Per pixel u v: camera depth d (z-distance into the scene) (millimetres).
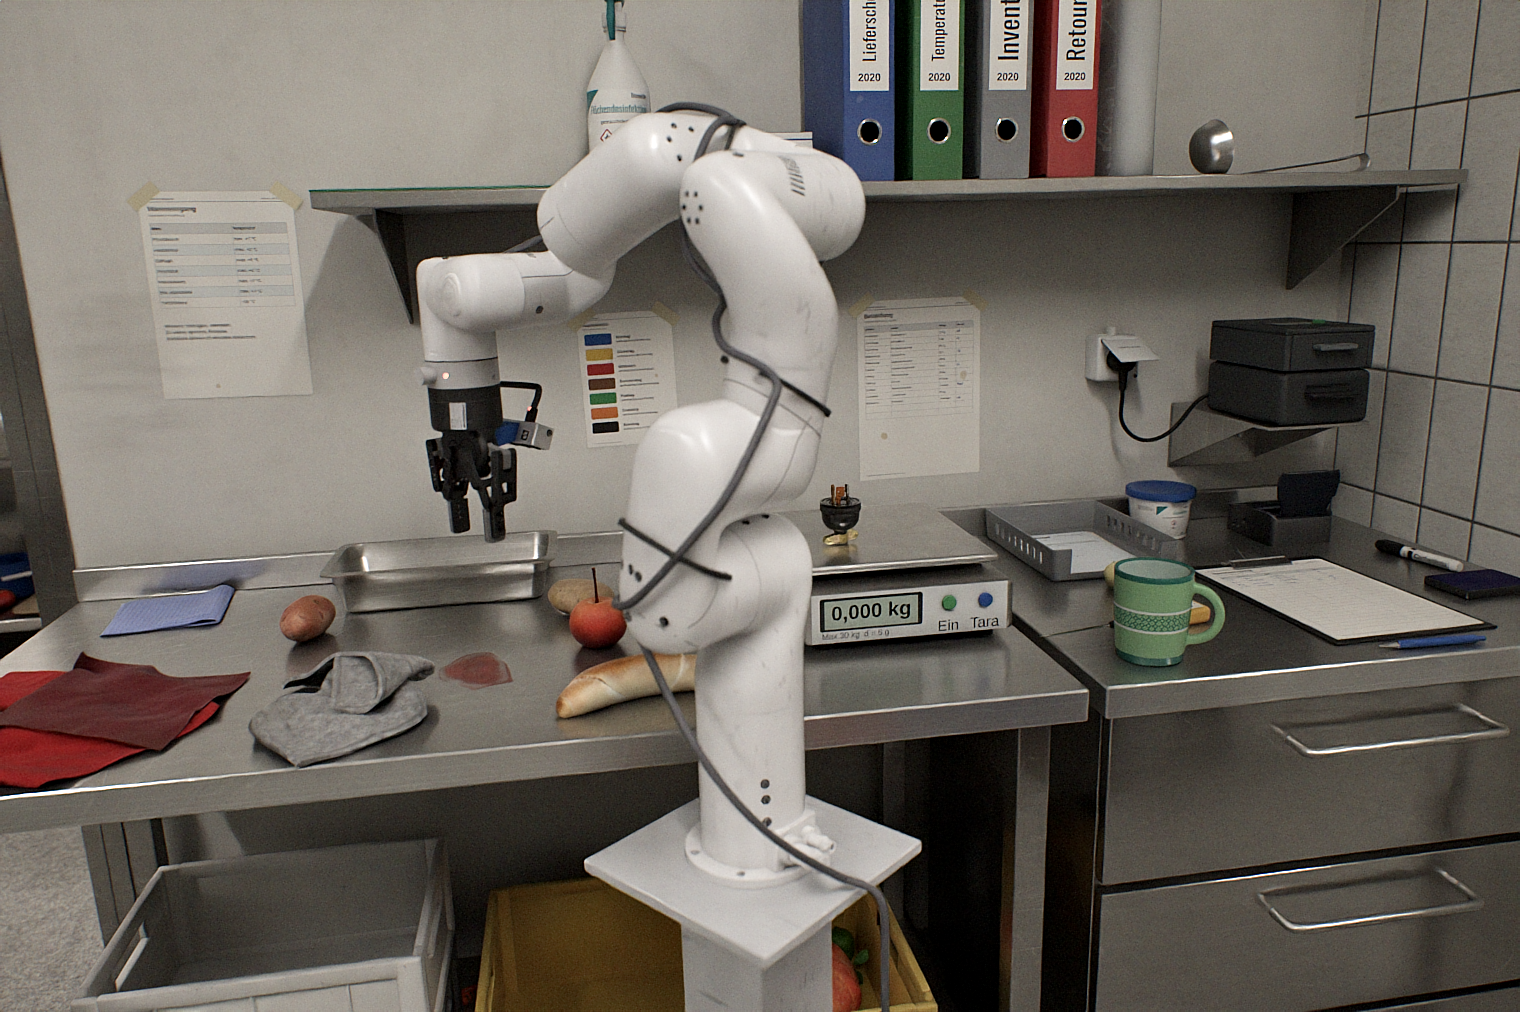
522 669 1315
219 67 1529
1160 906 1307
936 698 1198
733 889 929
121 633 1480
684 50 1627
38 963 2194
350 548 1641
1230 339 1726
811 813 963
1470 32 1587
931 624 1347
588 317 1691
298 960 1585
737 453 794
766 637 908
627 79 1448
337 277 1618
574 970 1754
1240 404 1708
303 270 1607
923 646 1352
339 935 1619
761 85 1657
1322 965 1370
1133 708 1226
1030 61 1444
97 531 1642
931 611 1343
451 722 1173
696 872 952
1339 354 1610
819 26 1516
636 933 1758
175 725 1165
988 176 1470
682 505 793
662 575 803
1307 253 1814
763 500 832
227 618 1533
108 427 1611
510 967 1733
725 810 934
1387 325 1787
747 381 826
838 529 1434
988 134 1457
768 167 802
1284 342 1595
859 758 1946
